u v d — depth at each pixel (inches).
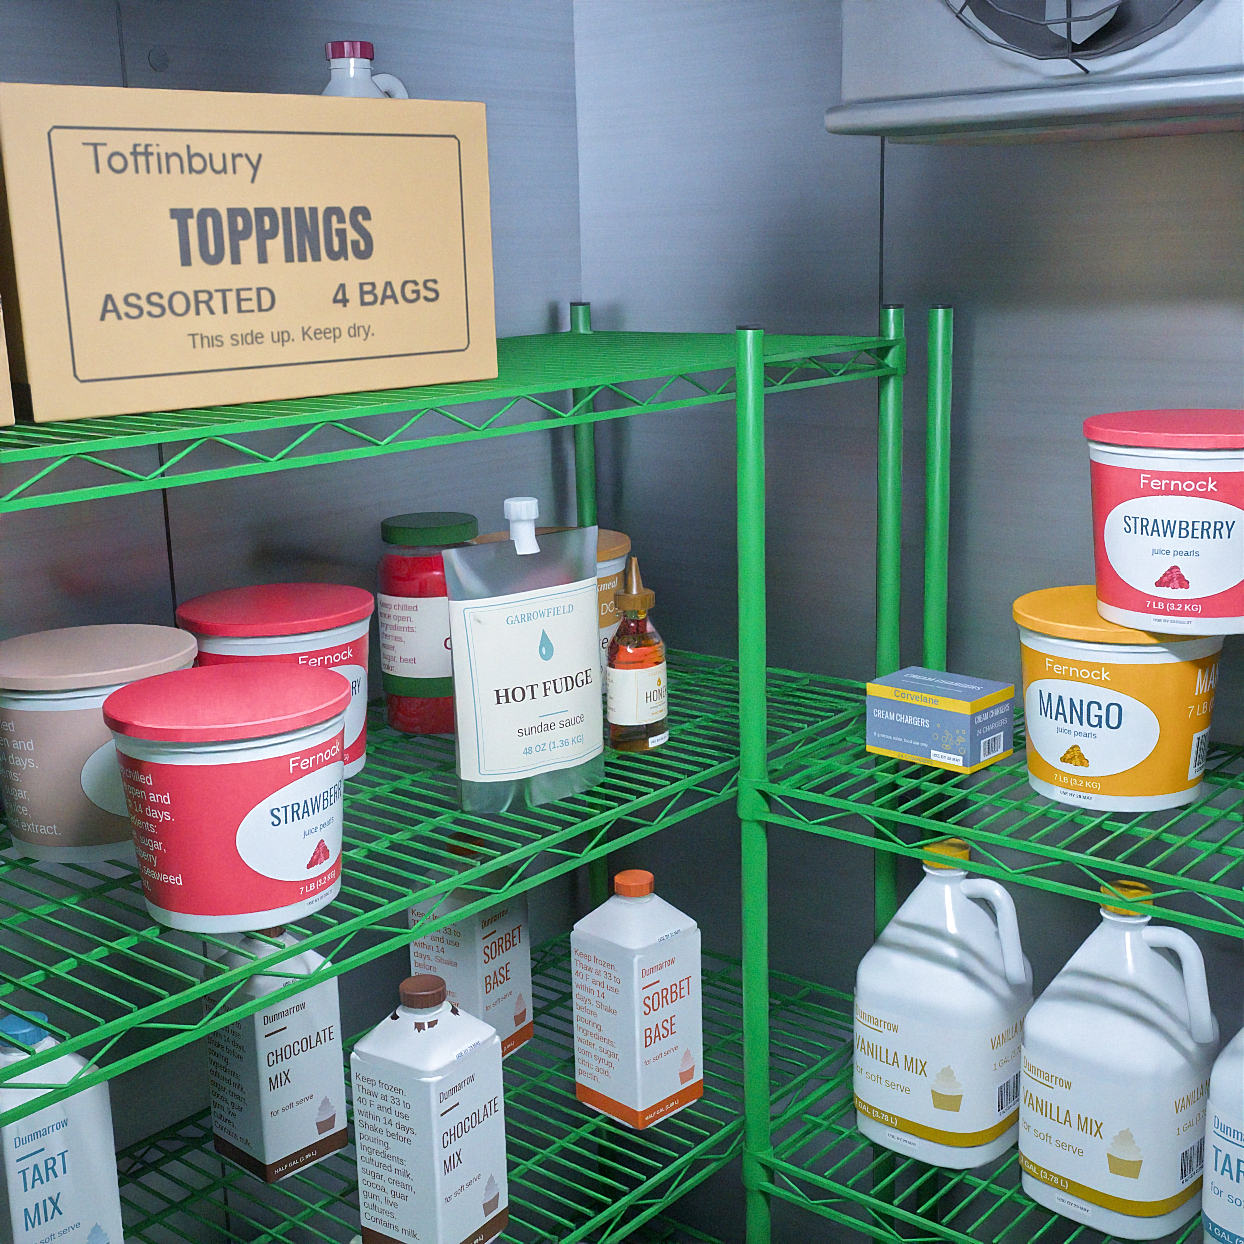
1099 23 47.47
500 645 57.86
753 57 72.62
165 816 48.44
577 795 60.51
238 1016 46.98
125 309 46.62
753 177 73.78
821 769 66.20
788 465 75.51
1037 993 72.51
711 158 75.01
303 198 49.77
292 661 60.14
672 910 67.13
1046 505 67.82
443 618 66.73
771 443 75.87
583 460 81.09
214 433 43.85
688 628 81.09
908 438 71.29
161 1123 68.54
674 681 82.32
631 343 71.35
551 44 77.59
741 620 60.42
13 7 57.78
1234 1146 55.79
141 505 64.03
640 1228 89.97
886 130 53.32
